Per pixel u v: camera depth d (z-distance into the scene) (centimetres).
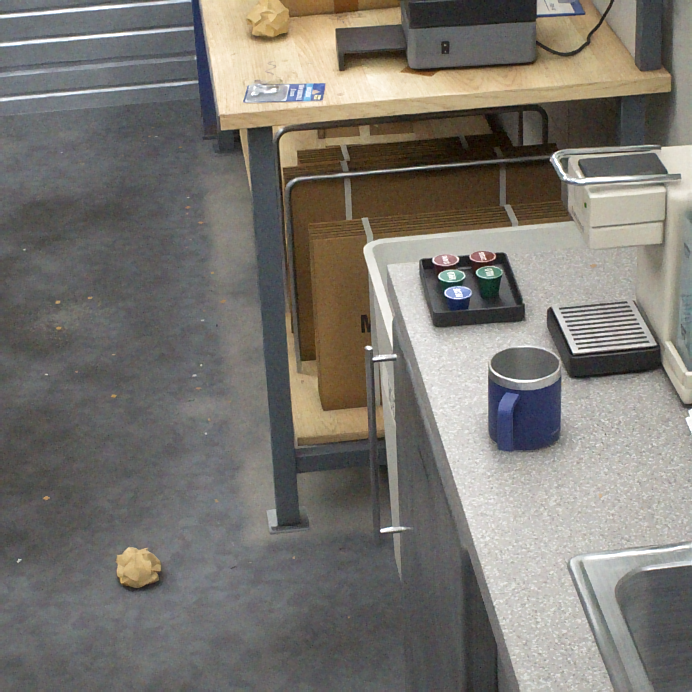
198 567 355.2
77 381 420.0
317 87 327.6
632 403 227.5
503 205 375.2
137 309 449.3
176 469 385.9
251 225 487.9
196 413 405.3
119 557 348.8
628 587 197.4
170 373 421.3
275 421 353.5
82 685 325.6
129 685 325.1
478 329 245.8
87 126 551.1
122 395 413.6
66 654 333.5
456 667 229.2
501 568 199.0
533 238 329.6
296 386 378.2
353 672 325.6
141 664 330.1
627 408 226.6
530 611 192.2
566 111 420.6
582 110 404.2
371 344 363.2
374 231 353.8
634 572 197.2
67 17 534.3
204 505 373.7
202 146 536.1
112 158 531.5
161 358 427.5
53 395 415.0
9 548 363.4
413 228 354.2
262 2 349.4
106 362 427.1
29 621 342.5
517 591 195.3
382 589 346.5
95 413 407.3
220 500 375.1
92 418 405.5
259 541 361.9
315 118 321.6
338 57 333.3
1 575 355.6
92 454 392.5
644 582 198.2
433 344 242.8
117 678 326.9
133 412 406.9
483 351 240.5
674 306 228.9
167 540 363.5
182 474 384.1
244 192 506.5
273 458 357.5
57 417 406.5
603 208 222.8
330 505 371.7
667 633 201.5
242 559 356.9
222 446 393.0
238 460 387.9
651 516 206.2
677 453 217.2
